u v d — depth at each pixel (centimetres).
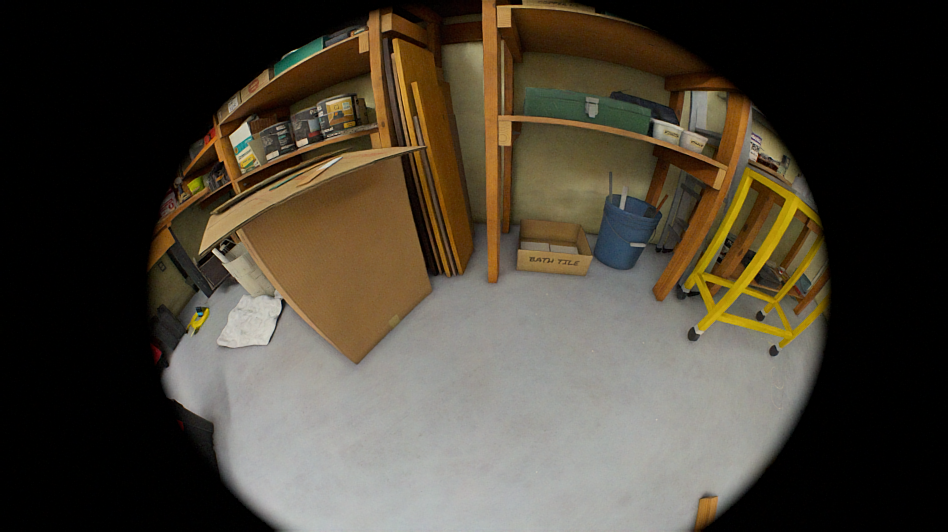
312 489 39.5
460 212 101.8
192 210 87.9
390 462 52.2
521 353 81.5
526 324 90.9
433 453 55.7
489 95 47.0
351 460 50.8
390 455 54.0
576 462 52.2
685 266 79.2
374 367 76.7
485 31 28.9
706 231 64.2
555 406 66.5
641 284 106.9
